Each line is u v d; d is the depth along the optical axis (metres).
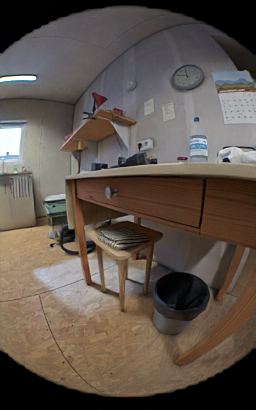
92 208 0.795
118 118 0.910
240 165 0.104
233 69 0.284
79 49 0.753
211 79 0.445
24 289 0.555
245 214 0.130
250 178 0.097
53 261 0.950
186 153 0.724
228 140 0.507
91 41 0.645
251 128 0.381
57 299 0.567
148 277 0.639
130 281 0.800
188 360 0.154
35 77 0.997
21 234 1.362
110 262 1.025
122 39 0.664
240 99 0.364
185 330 0.377
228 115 0.462
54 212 1.306
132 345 0.332
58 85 1.454
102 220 0.860
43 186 2.177
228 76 0.345
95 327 0.427
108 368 0.195
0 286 0.471
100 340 0.352
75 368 0.158
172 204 0.226
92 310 0.537
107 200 0.397
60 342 0.288
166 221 0.242
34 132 1.839
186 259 0.794
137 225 0.719
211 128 0.566
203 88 0.514
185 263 0.801
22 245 1.104
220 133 0.532
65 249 1.082
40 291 0.590
